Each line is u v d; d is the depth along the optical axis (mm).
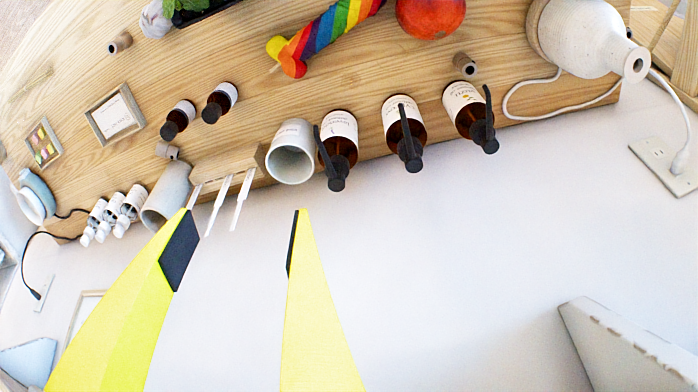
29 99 235
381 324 277
